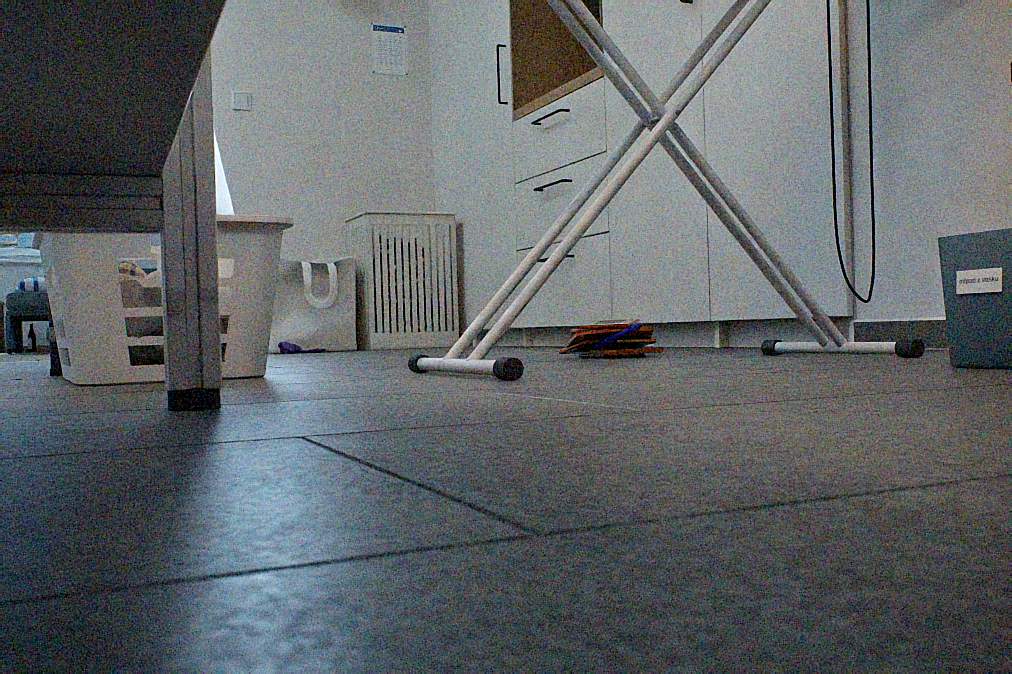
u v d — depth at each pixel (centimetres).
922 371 120.4
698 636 21.4
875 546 29.2
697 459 49.1
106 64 54.8
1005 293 117.5
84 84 58.9
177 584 27.4
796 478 42.2
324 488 43.7
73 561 30.7
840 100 215.0
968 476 41.3
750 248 172.2
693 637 21.3
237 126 423.1
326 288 408.4
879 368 130.7
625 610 23.5
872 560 27.5
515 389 110.8
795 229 229.7
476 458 52.2
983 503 35.3
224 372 162.1
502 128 381.0
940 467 44.0
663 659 20.0
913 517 33.2
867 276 212.3
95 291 151.8
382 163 449.4
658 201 282.4
